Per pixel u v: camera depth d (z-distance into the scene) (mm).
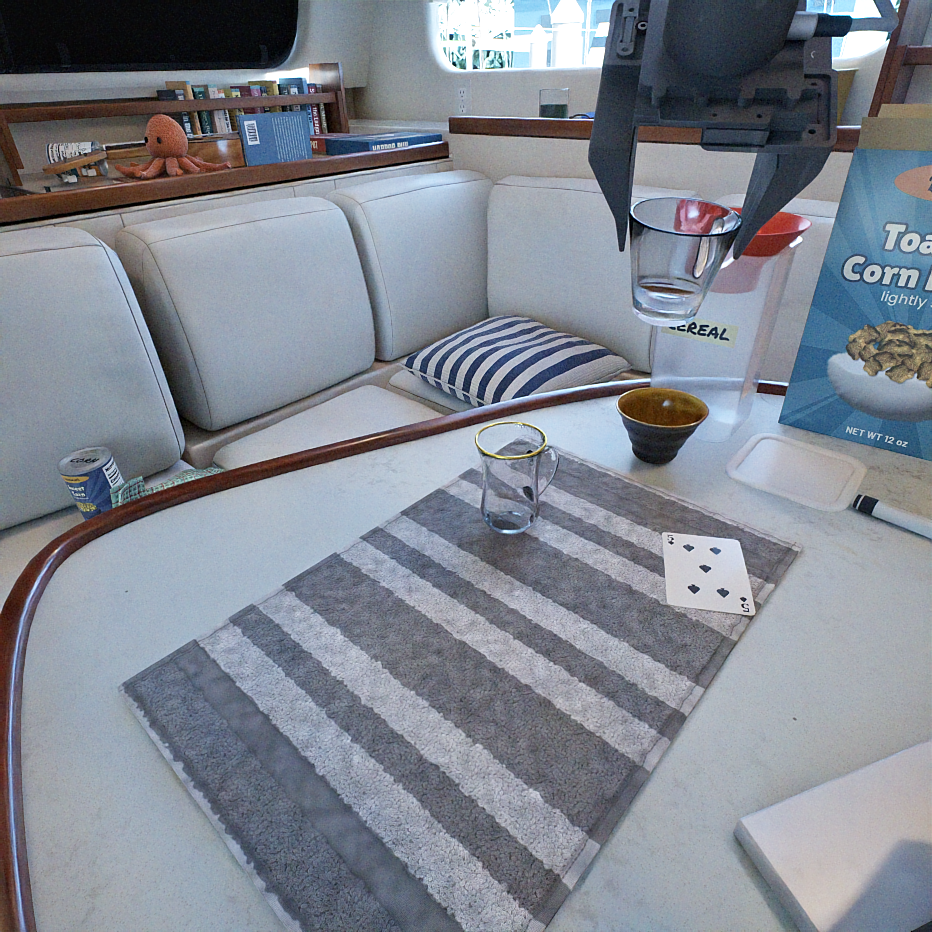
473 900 302
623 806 339
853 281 595
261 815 340
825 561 505
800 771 356
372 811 340
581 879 312
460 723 384
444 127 1803
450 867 315
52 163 1385
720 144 300
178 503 597
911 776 338
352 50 2050
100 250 980
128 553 537
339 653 433
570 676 412
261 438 1264
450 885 308
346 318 1400
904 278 570
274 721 389
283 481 627
